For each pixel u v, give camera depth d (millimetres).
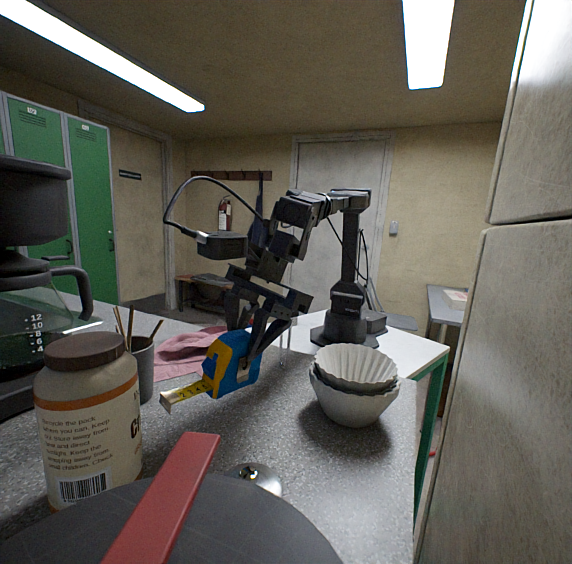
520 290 286
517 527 218
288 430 368
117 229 2734
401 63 1517
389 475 311
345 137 2620
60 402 210
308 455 330
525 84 382
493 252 410
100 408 224
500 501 255
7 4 1187
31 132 1717
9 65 1853
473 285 512
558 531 169
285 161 2895
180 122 2736
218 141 3157
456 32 1256
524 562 201
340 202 532
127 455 251
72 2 1244
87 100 2352
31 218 352
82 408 216
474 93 1777
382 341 863
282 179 2941
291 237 379
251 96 2051
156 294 3336
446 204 2408
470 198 2335
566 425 177
